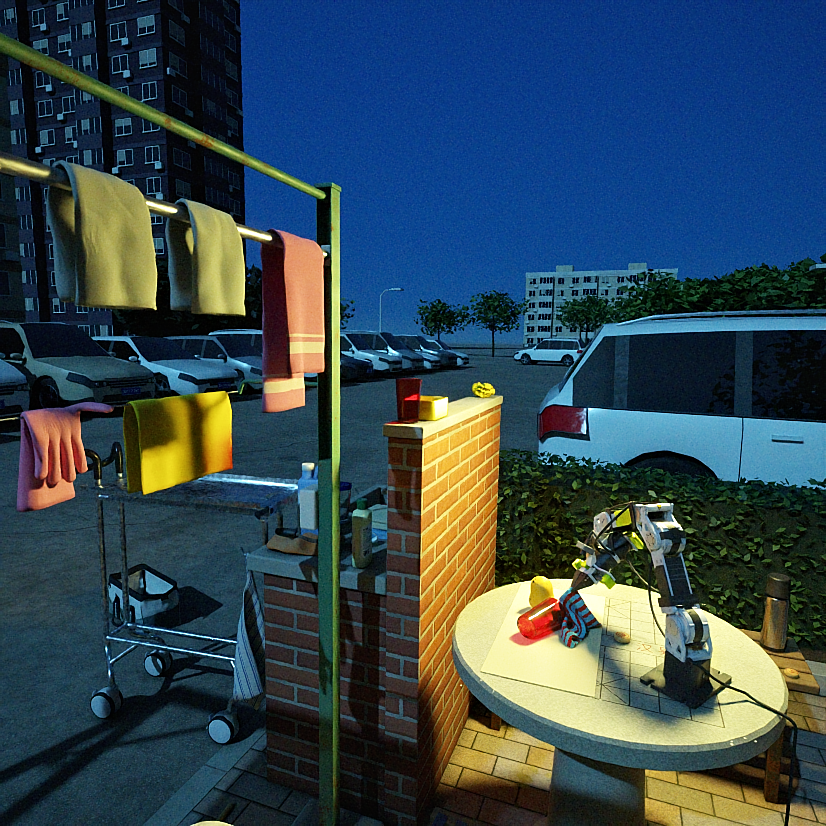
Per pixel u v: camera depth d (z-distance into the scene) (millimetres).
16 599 3288
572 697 1271
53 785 1944
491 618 1624
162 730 2215
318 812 1776
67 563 3810
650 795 1937
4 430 8967
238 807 1860
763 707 1250
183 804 1867
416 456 1607
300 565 1789
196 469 1447
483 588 2425
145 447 1294
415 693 1697
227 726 2118
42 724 2243
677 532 1364
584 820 1472
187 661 2683
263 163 1189
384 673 1750
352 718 1811
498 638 1511
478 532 2280
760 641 2066
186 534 4394
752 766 2080
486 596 1762
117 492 2130
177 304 1040
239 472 6426
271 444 8135
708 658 1309
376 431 9423
